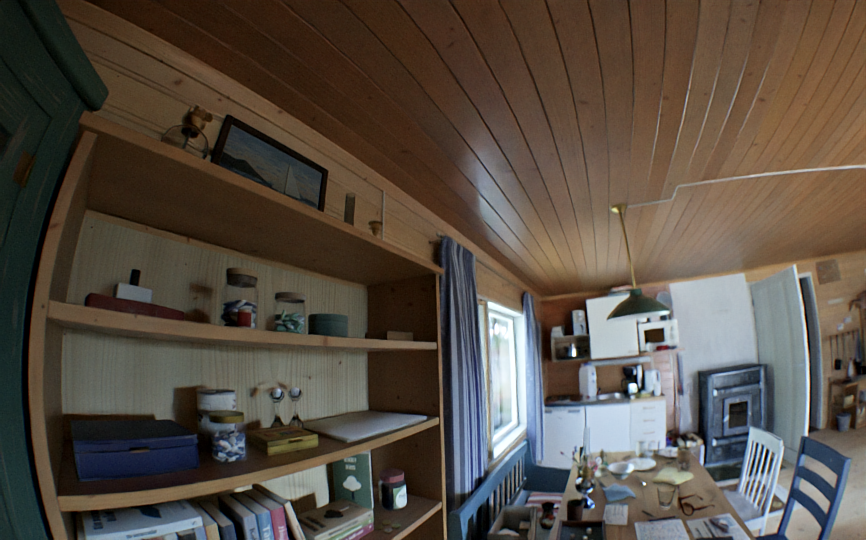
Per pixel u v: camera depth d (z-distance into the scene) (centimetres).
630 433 269.8
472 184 127.4
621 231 175.5
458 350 140.4
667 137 85.8
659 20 44.0
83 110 22.0
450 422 132.9
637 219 156.8
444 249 151.5
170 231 52.0
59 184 22.3
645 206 140.3
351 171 107.1
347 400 91.5
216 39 47.9
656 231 172.8
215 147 60.6
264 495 45.7
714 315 285.7
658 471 128.9
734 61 46.3
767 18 28.7
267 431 53.0
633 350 307.6
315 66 63.3
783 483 130.6
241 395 61.9
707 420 241.9
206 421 42.9
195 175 35.5
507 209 150.2
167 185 36.2
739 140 76.5
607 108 77.7
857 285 163.5
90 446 20.6
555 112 82.5
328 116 82.5
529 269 261.9
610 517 97.2
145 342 44.5
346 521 56.9
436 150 103.3
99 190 31.9
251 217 51.0
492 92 76.1
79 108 21.1
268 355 70.4
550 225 169.4
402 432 70.3
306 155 88.9
